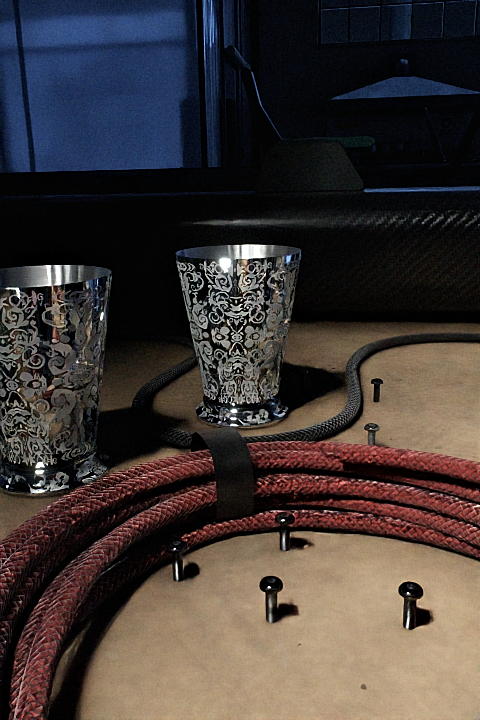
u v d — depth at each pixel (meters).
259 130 0.817
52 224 0.773
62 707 0.223
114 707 0.223
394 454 0.313
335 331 0.741
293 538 0.323
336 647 0.248
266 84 8.383
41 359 0.346
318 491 0.326
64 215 0.773
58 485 0.373
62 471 0.375
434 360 0.619
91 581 0.255
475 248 0.702
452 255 0.708
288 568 0.299
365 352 0.626
